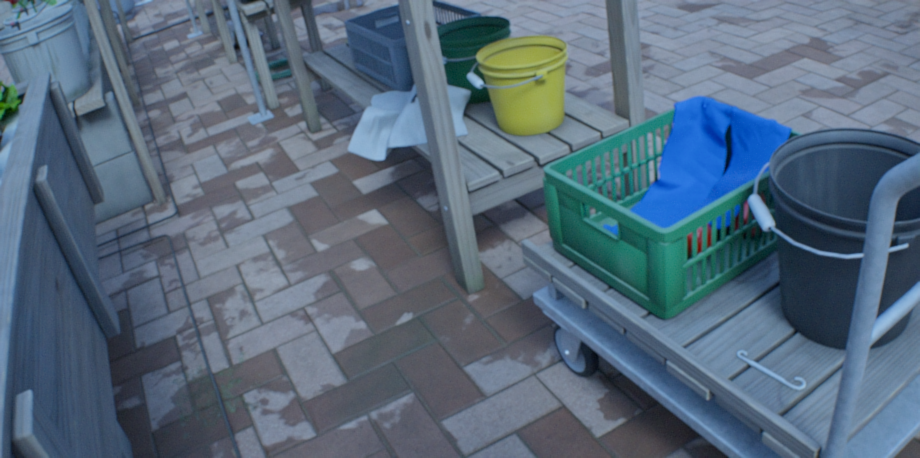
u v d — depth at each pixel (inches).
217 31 171.21
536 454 51.09
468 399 56.79
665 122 54.11
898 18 114.60
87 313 47.34
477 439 53.07
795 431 33.81
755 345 41.11
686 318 44.26
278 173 98.30
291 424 57.30
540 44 71.36
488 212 80.31
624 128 68.92
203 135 116.33
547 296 54.60
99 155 91.33
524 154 66.16
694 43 115.79
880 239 25.10
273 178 97.23
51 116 62.12
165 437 57.85
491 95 69.01
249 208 91.18
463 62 75.14
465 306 66.95
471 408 55.87
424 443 53.52
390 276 72.99
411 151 96.86
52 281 40.48
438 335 64.16
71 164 65.00
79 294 47.11
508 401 55.87
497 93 67.71
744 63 105.68
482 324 64.37
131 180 94.93
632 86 67.11
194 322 70.39
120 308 75.91
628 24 63.99
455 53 74.76
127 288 79.40
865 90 91.82
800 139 41.72
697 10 130.45
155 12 224.78
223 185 98.16
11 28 86.90
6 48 81.22
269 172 99.09
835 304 37.50
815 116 87.52
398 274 73.07
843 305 37.22
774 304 43.78
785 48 108.48
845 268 35.71
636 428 51.28
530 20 139.25
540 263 51.11
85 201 65.90
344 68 96.49
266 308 71.74
